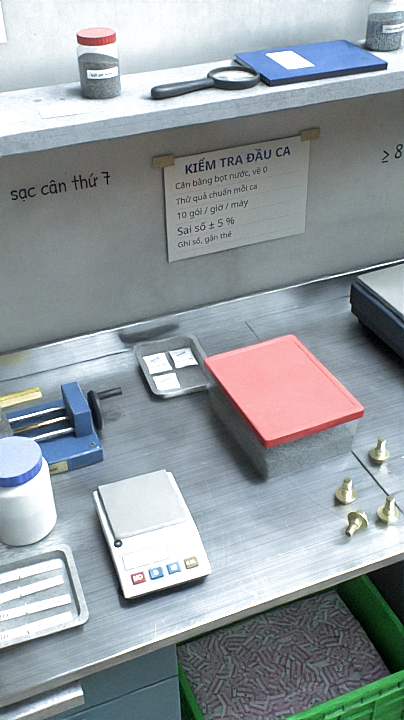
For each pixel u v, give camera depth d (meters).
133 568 1.169
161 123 1.228
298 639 1.951
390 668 1.944
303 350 1.477
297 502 1.319
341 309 1.775
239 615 1.161
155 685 1.223
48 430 1.429
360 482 1.352
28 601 1.174
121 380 1.589
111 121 1.196
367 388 1.552
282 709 1.812
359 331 1.706
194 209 1.563
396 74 1.338
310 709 1.705
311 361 1.452
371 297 1.644
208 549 1.245
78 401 1.405
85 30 1.240
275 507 1.311
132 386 1.573
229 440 1.442
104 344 1.637
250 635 1.969
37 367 1.606
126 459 1.409
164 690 1.239
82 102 1.248
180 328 1.689
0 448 1.227
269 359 1.459
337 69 1.313
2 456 1.213
